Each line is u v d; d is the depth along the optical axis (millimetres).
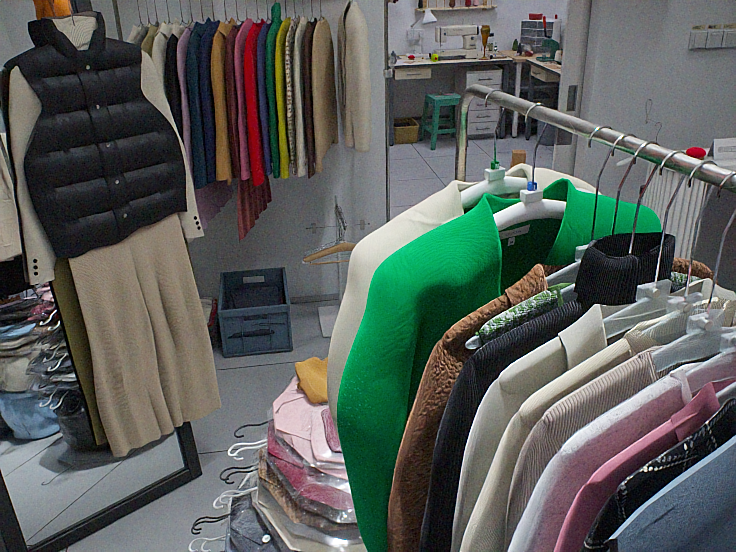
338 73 3428
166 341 2454
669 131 3943
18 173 2098
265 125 3036
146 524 2485
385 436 1050
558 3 6968
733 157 2527
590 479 669
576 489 707
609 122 3865
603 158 3950
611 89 3787
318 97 3018
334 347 1148
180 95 2988
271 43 2960
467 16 6951
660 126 3922
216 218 3747
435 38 6622
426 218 1094
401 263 980
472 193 1118
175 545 2396
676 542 595
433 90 7208
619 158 3965
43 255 2169
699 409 677
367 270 1085
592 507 675
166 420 2495
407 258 981
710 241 2595
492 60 6568
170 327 2483
